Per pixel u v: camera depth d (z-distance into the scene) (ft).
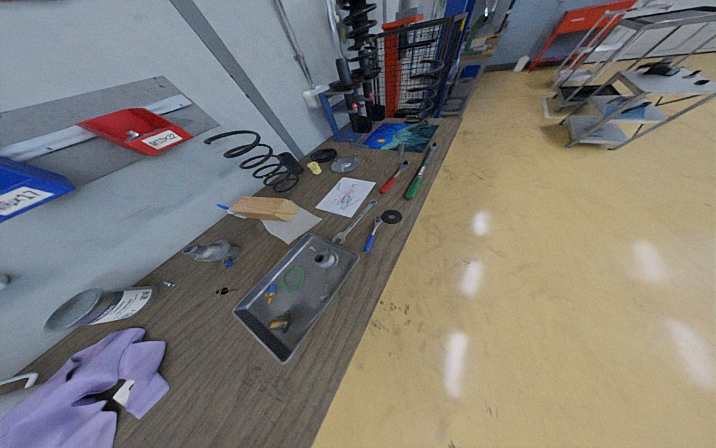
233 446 0.786
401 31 2.356
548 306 2.814
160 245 1.593
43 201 0.779
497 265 3.374
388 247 1.356
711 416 1.921
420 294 3.246
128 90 1.102
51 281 1.153
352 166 2.172
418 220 4.434
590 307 2.720
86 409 0.958
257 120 1.887
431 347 2.705
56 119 0.944
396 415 2.294
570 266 3.156
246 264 1.468
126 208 1.312
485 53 5.772
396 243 1.369
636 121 4.236
